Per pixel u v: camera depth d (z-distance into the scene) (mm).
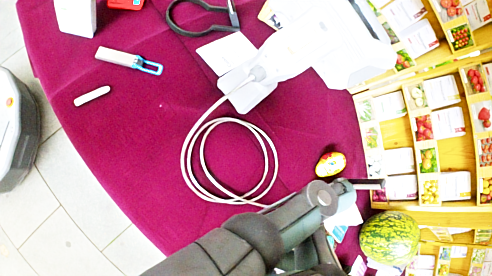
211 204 329
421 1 272
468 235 496
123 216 838
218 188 339
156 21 310
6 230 486
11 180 468
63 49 223
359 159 555
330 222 388
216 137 348
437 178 383
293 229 74
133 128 281
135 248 840
